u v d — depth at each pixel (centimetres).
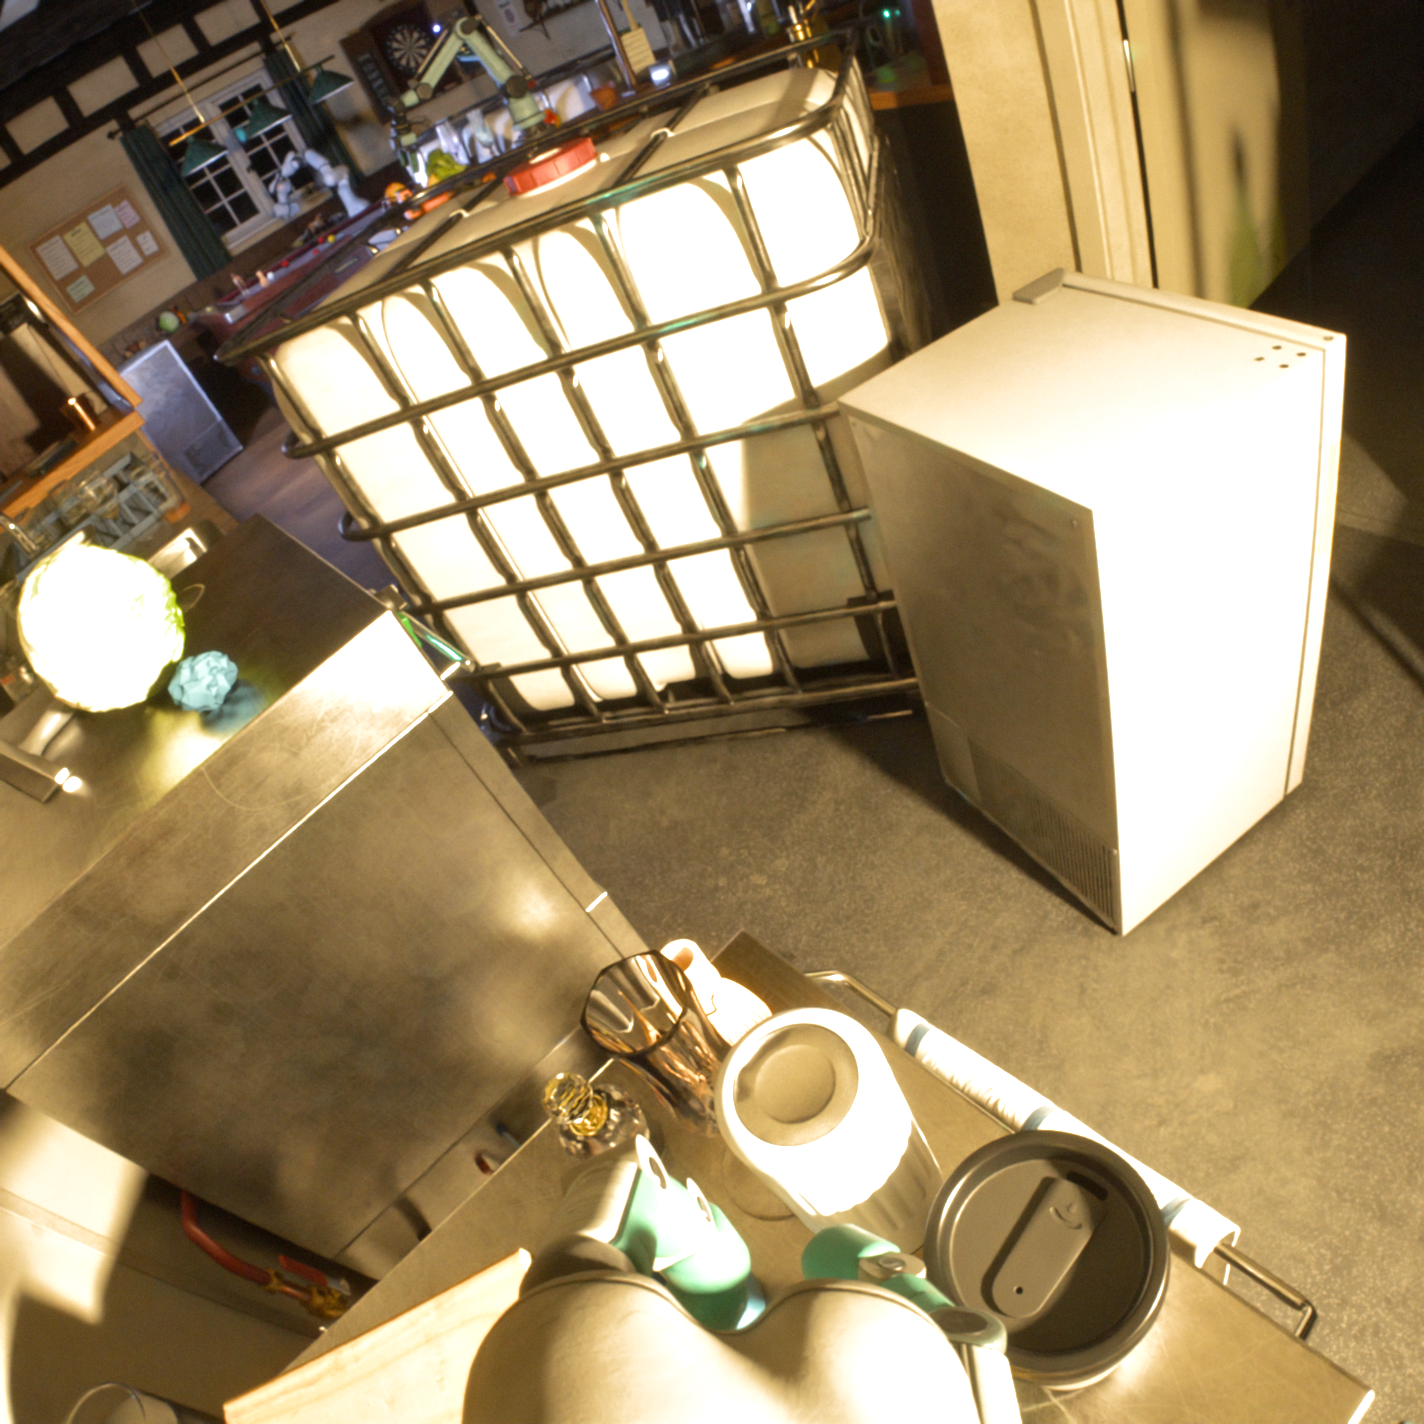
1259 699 127.8
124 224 642.0
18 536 146.4
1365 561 180.5
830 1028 35.5
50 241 612.2
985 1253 32.1
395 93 721.8
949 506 116.3
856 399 123.8
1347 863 139.7
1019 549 107.5
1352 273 259.8
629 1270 16.1
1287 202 207.7
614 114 204.5
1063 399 106.3
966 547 118.8
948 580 129.1
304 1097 87.3
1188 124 166.5
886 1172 35.2
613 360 150.4
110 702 76.0
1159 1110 126.4
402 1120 96.7
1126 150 162.7
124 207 636.6
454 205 200.2
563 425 161.3
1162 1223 29.5
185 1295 73.6
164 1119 77.9
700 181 131.9
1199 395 97.5
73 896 66.2
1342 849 141.6
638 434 160.4
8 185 577.2
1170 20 151.2
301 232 733.3
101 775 75.9
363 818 80.9
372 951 86.6
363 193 751.8
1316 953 132.2
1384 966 126.3
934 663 151.3
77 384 251.1
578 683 207.5
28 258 607.9
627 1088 60.1
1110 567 96.1
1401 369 219.0
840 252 135.6
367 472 175.2
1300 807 149.9
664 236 134.8
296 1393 43.0
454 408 161.7
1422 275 246.2
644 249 136.5
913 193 216.9
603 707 223.3
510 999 100.4
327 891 81.1
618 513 173.8
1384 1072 116.4
